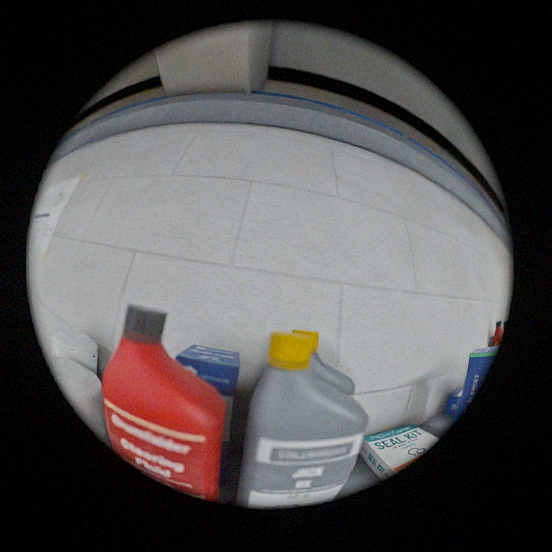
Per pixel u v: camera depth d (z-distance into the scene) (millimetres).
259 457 78
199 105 359
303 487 63
